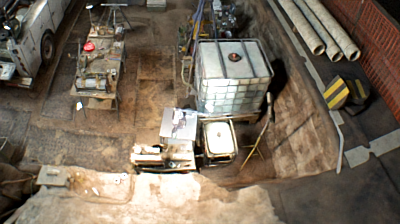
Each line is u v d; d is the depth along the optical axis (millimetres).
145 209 2305
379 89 3900
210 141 3769
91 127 4157
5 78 3601
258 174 3822
